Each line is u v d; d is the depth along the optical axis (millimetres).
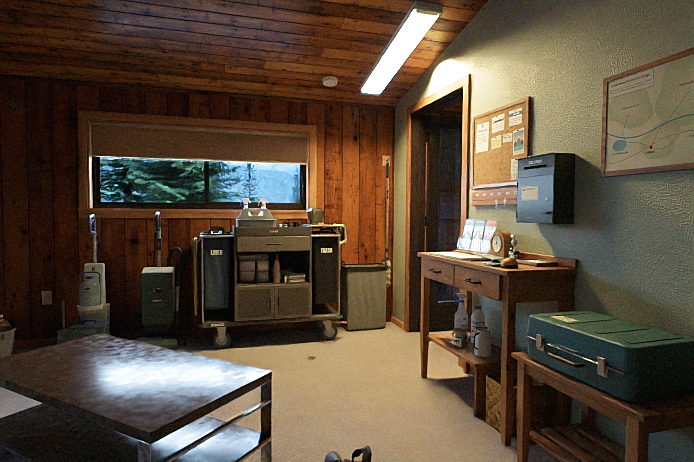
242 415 1728
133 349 2161
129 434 1395
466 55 3146
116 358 2027
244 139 4072
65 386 1699
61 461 1680
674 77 1689
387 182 4400
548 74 2362
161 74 3608
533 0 2471
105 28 2979
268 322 3640
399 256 4343
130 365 1936
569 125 2222
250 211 4064
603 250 2028
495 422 2275
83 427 1945
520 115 2563
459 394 2723
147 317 3560
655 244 1784
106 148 3758
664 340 1519
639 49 1848
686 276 1666
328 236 3767
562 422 2207
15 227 3563
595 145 2068
